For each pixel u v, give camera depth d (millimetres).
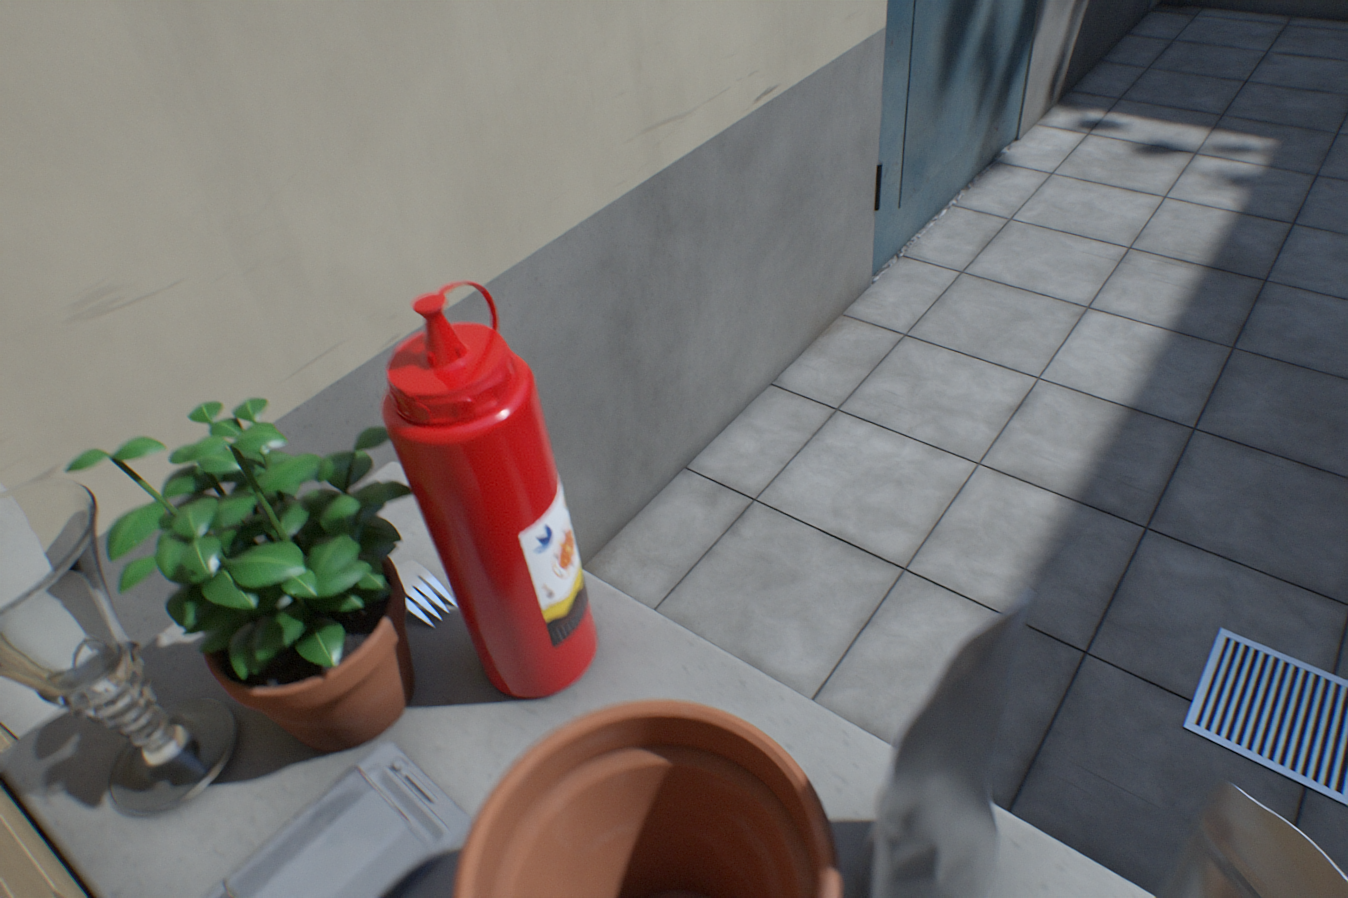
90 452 461
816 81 1621
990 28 2206
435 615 640
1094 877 475
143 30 733
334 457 492
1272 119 2653
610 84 1196
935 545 1530
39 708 860
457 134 1023
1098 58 3077
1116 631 1372
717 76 1379
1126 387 1798
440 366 442
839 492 1643
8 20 661
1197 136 2609
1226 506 1542
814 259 1862
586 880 444
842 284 2017
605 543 1588
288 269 912
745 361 1773
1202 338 1897
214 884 510
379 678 537
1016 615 372
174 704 604
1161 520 1531
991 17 2187
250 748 574
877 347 1963
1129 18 3225
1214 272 2078
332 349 988
